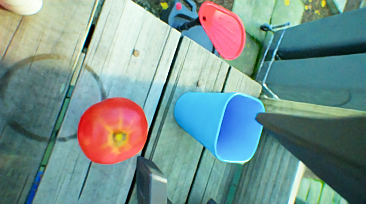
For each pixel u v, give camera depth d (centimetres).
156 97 22.6
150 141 23.1
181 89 24.4
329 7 205.5
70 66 17.3
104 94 19.3
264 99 32.7
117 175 21.3
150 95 22.1
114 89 19.8
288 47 127.2
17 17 15.0
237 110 21.1
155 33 21.3
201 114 18.0
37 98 16.4
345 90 91.7
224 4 126.5
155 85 22.3
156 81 22.3
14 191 16.6
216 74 27.3
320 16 199.9
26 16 15.3
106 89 19.3
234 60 139.3
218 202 31.8
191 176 27.6
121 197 22.0
